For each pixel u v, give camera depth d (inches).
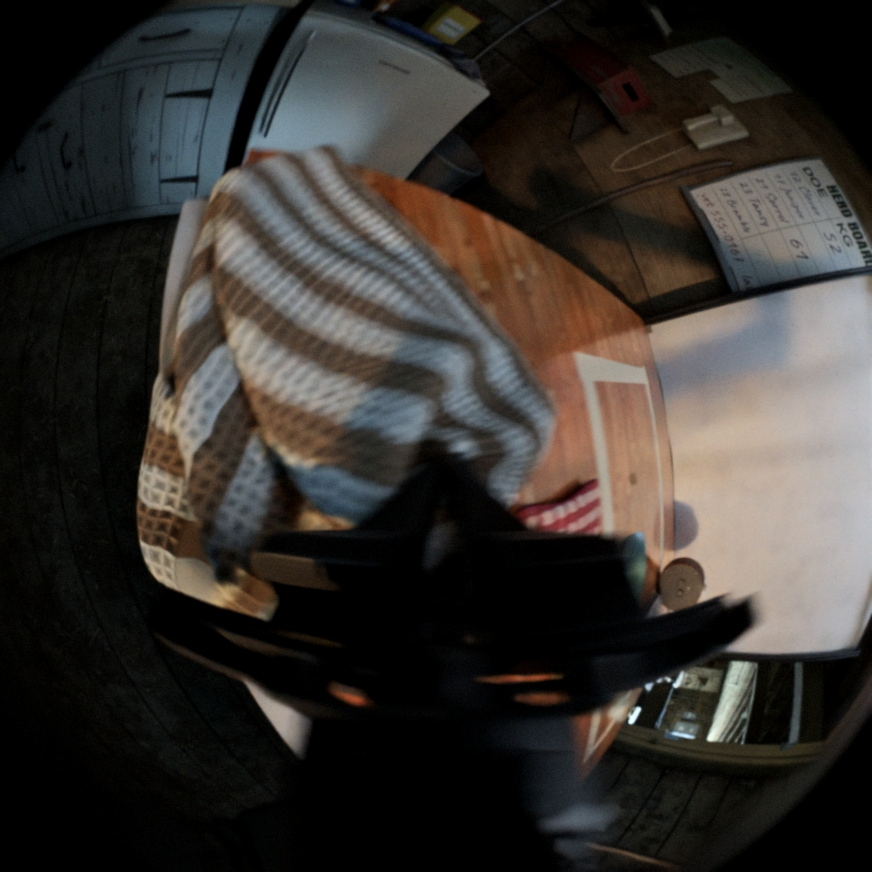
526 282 9.84
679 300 24.92
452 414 5.61
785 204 8.74
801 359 12.31
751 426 17.59
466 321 7.16
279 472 3.98
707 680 203.53
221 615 2.27
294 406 3.55
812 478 12.20
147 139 9.43
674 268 24.16
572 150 27.82
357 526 2.92
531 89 26.28
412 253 6.39
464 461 4.42
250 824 12.86
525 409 6.00
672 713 148.31
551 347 10.18
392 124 20.58
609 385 13.75
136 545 21.58
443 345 4.49
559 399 10.02
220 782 16.49
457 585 5.02
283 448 3.53
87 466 18.48
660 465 20.68
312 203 4.72
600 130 23.03
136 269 21.95
